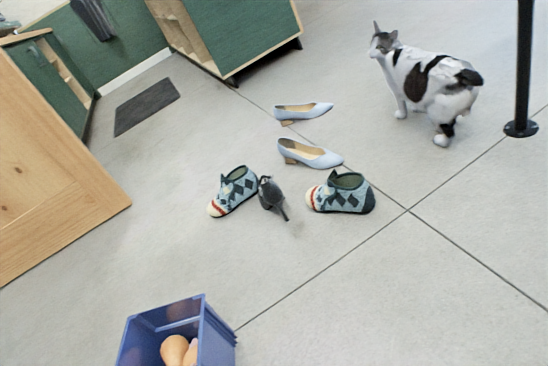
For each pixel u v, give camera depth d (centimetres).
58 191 135.1
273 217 104.2
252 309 82.0
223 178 115.0
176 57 371.8
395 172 96.4
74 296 116.6
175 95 250.6
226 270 95.7
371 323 67.1
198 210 124.4
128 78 393.1
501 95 101.2
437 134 100.6
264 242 97.8
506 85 103.7
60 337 103.2
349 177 90.8
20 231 135.6
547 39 112.5
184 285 98.1
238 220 110.3
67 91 270.6
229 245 103.1
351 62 165.8
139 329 75.6
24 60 214.5
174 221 125.6
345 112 132.5
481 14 147.7
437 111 83.8
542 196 70.8
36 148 124.4
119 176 181.6
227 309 85.1
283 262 89.2
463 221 75.2
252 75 213.0
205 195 130.1
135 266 114.9
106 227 144.8
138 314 74.1
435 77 80.0
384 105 124.7
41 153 126.0
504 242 67.2
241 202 114.9
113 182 141.5
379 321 66.7
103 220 147.3
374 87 137.8
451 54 132.1
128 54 382.5
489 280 63.1
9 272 142.0
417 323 63.2
